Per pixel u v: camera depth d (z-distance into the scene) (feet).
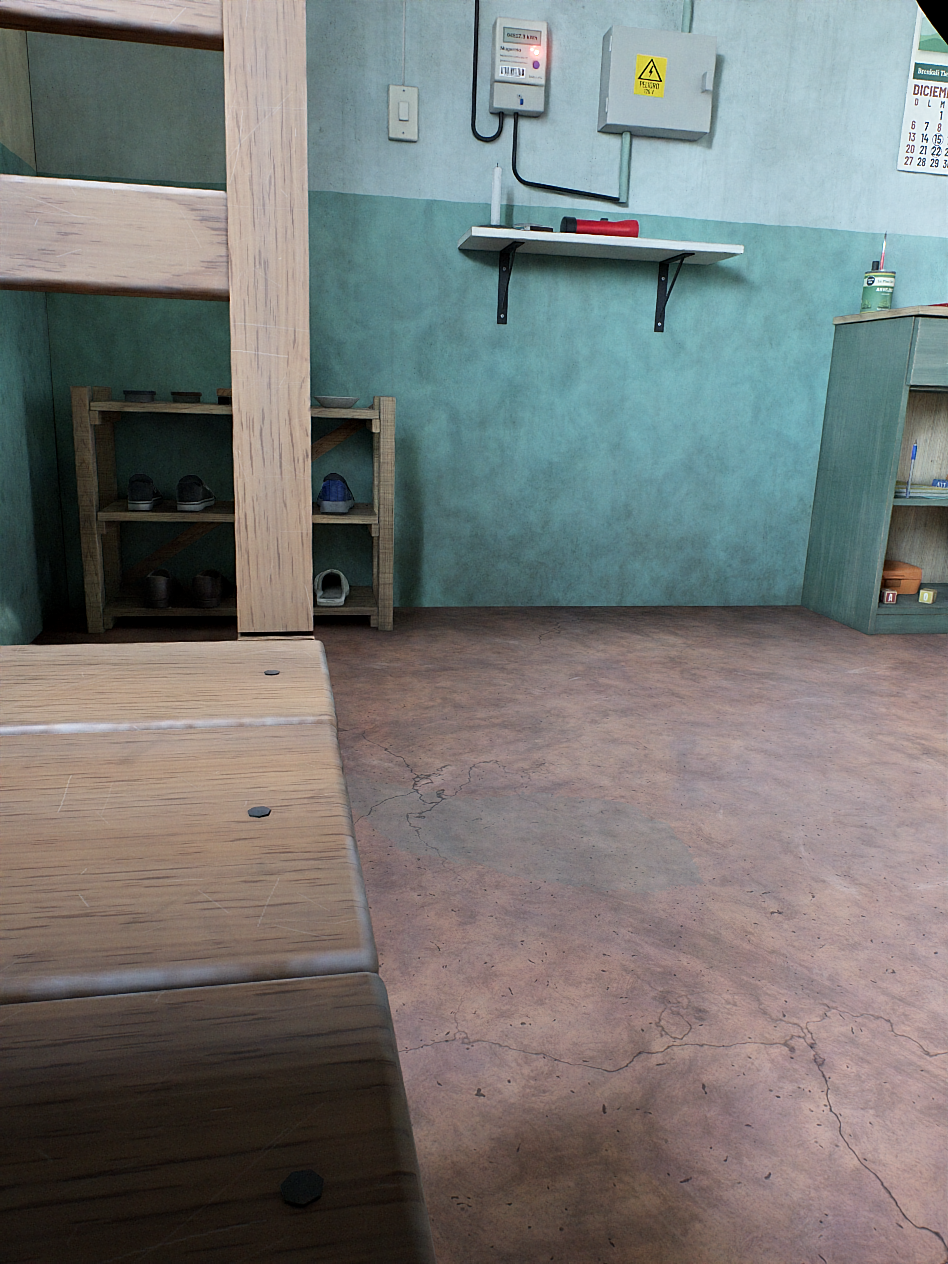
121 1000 0.568
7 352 6.236
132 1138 0.465
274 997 0.576
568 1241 2.096
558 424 8.062
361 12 7.018
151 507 6.934
